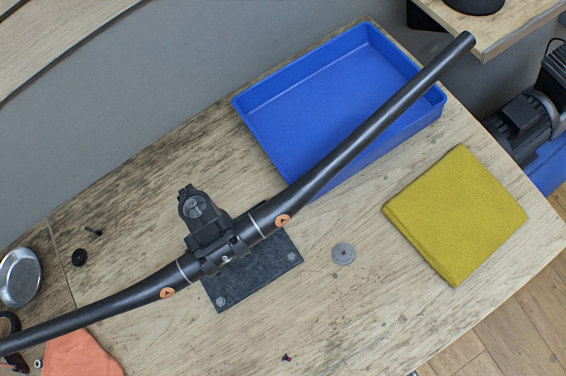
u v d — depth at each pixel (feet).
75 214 2.515
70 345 2.067
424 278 1.955
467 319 1.831
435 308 1.887
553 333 4.122
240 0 2.156
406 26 2.977
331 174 1.585
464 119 2.231
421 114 2.113
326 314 1.988
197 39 2.214
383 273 2.008
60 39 1.729
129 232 2.383
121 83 2.171
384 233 2.085
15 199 2.327
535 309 4.291
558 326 4.136
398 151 2.240
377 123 1.586
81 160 2.408
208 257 1.557
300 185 1.586
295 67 2.433
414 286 1.951
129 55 2.069
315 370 1.891
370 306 1.959
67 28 1.709
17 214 2.419
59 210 2.555
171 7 1.985
